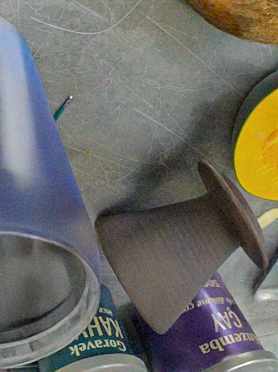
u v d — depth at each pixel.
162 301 0.319
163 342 0.434
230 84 0.354
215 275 0.498
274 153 0.342
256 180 0.358
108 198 0.385
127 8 0.286
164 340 0.434
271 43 0.260
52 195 0.117
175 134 0.367
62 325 0.140
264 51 0.345
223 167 0.410
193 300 0.451
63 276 0.156
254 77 0.358
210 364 0.392
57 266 0.162
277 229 0.506
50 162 0.132
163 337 0.437
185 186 0.408
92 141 0.343
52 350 0.137
